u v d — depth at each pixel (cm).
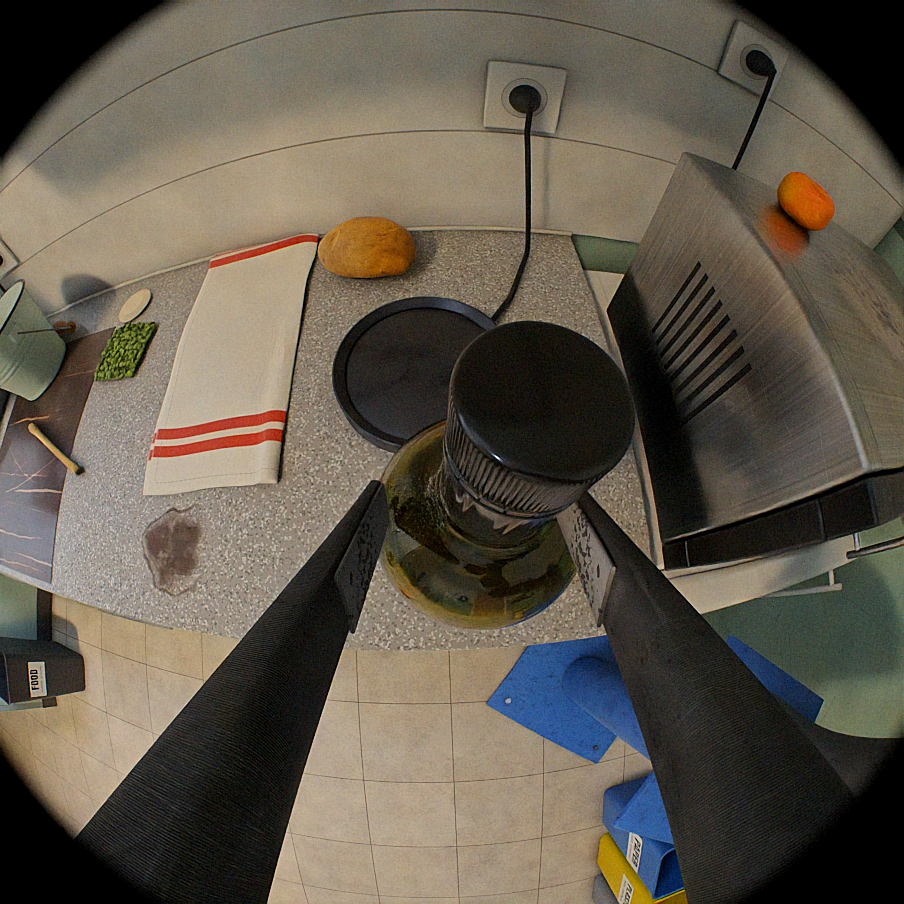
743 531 23.0
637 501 32.7
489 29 19.7
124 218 33.0
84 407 35.9
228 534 31.0
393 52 22.1
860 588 41.1
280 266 42.9
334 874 72.6
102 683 91.9
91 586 27.9
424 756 94.1
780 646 61.7
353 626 6.8
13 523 29.2
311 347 38.3
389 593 29.7
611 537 6.8
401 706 100.3
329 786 88.3
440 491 9.5
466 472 6.1
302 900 64.6
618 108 26.9
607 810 80.5
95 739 80.7
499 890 71.3
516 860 77.3
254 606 28.8
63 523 30.2
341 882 71.1
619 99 25.8
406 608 29.3
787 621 61.3
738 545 23.5
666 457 34.7
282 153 31.9
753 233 18.3
